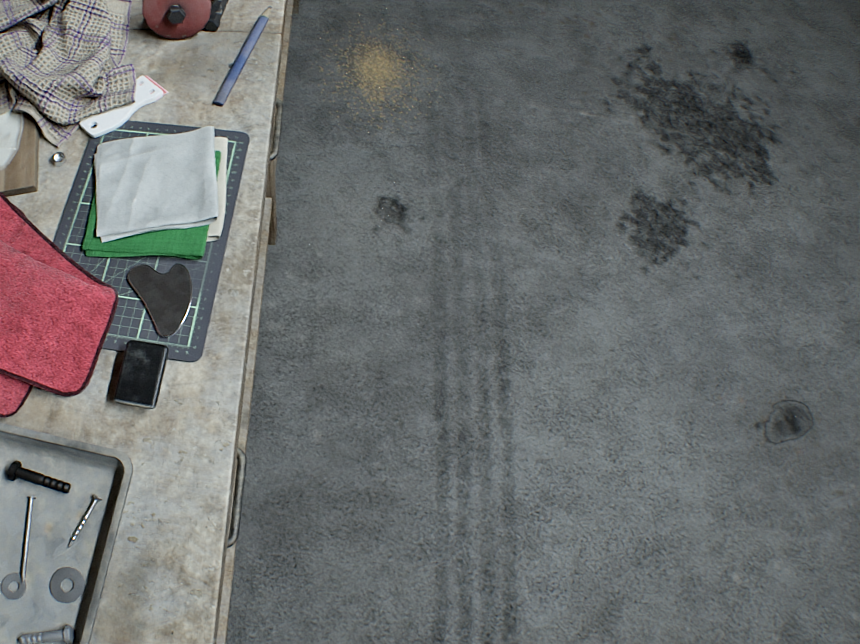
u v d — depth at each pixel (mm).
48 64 744
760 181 1741
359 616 1325
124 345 628
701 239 1667
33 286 616
